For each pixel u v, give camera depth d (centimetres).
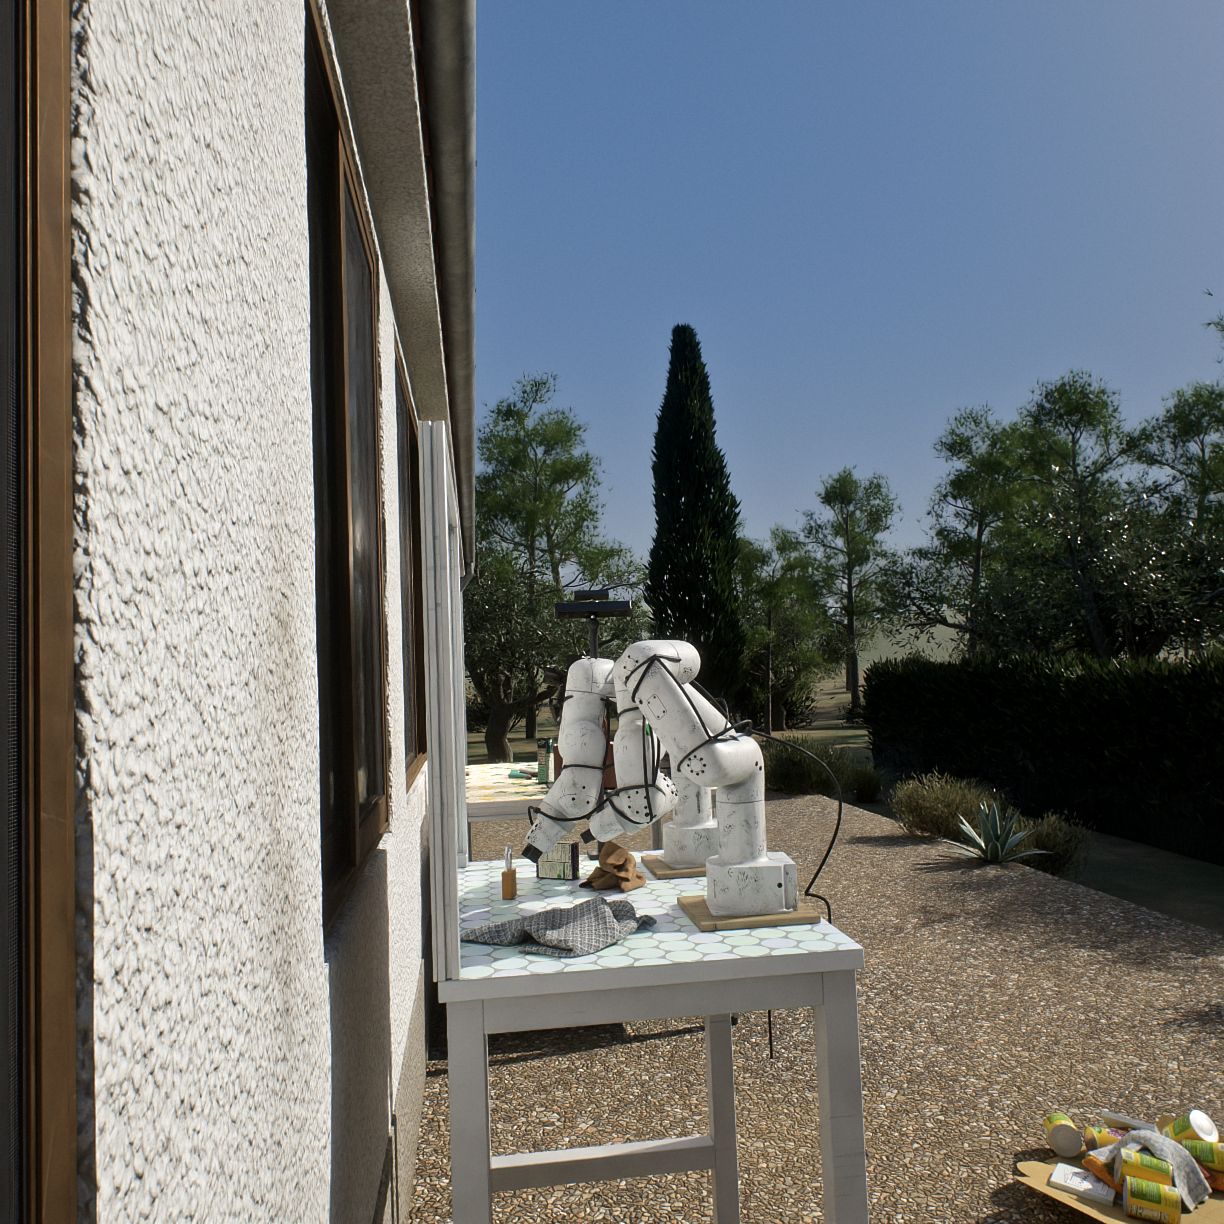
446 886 135.9
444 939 134.8
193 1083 68.4
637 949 146.0
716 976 139.2
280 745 101.4
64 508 51.5
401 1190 216.1
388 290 268.8
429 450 138.8
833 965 141.4
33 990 47.0
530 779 409.2
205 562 74.6
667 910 168.6
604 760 182.9
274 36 111.0
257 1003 88.2
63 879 50.0
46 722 48.6
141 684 59.9
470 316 337.2
